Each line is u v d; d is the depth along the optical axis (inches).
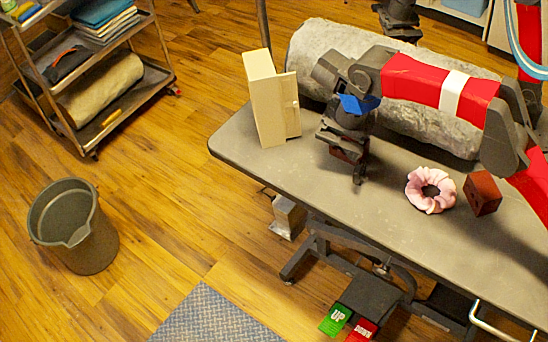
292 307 59.96
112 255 66.82
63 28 89.58
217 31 106.04
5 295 64.52
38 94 89.06
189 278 64.46
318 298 60.39
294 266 60.08
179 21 111.80
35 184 80.34
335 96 33.93
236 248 66.98
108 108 83.84
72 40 76.13
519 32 30.65
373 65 25.87
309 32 37.13
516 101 22.16
